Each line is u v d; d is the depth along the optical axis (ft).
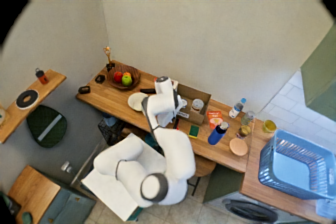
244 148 3.394
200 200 5.708
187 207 5.535
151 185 1.721
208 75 3.786
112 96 3.937
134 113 3.760
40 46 2.483
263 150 3.487
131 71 4.258
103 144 6.172
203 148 3.512
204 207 5.597
